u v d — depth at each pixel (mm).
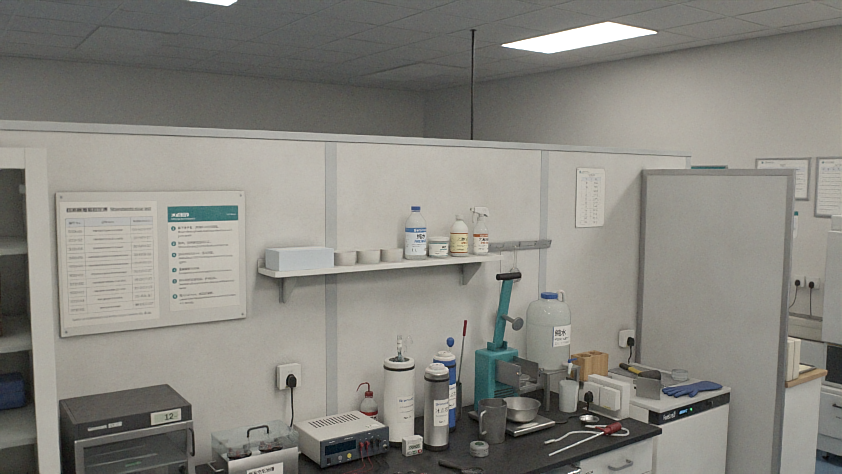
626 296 3831
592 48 6291
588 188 3587
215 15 5097
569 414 3119
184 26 5466
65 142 2211
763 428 3309
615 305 3784
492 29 5540
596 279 3681
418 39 5965
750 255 3331
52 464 1797
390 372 2706
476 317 3233
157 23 5355
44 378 1773
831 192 5276
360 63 7231
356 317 2870
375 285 2910
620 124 6890
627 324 3853
